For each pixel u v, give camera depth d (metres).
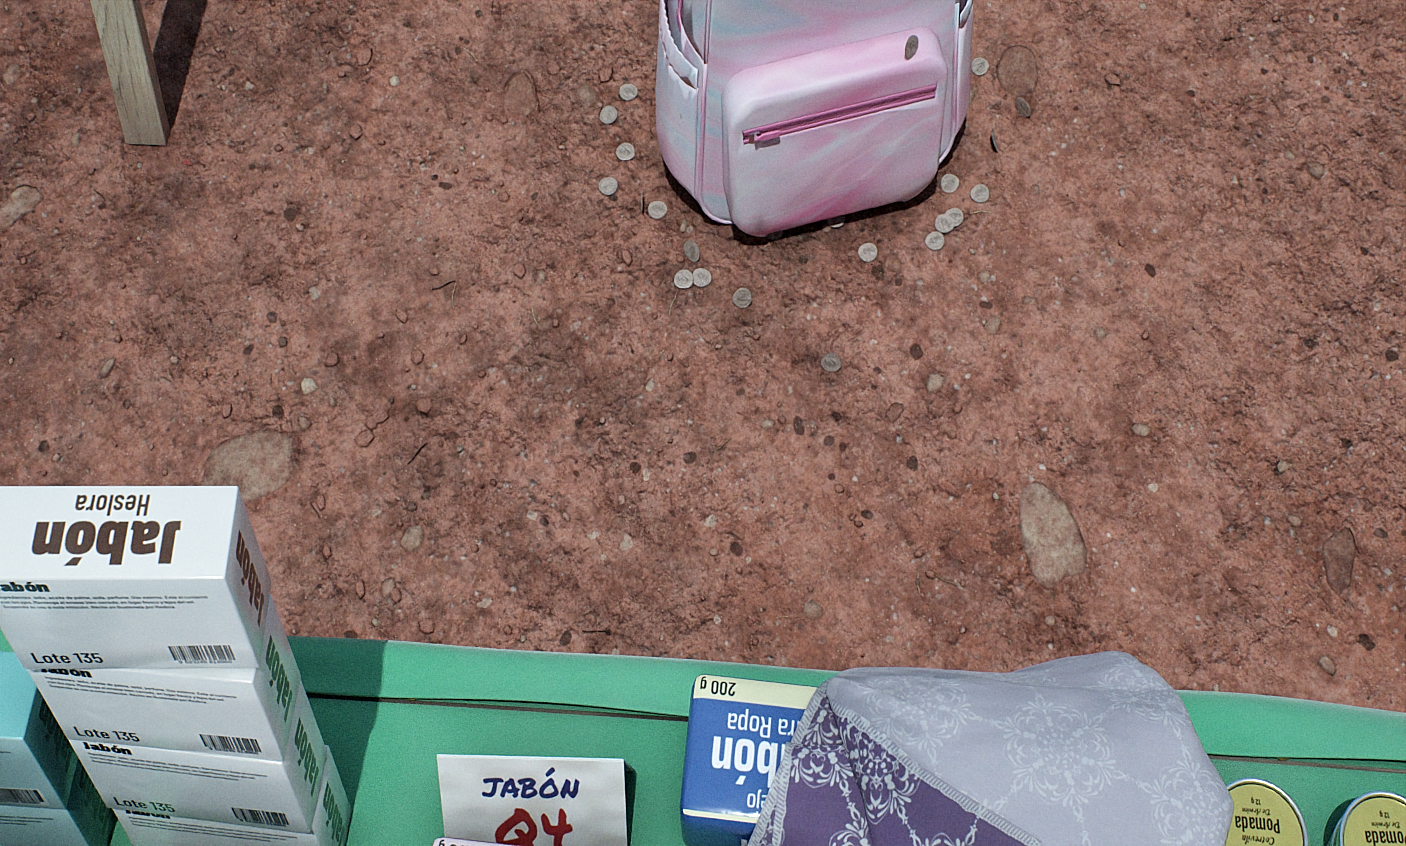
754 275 2.218
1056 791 0.848
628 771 0.911
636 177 2.287
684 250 2.227
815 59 2.074
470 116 2.334
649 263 2.228
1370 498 2.071
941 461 2.099
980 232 2.238
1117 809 0.844
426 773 0.913
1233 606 2.015
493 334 2.191
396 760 0.916
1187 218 2.238
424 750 0.918
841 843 0.857
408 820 0.902
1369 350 2.152
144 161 2.310
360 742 0.921
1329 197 2.249
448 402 2.149
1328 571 2.024
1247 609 2.013
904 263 2.220
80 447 2.138
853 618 2.016
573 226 2.258
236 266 2.242
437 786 0.910
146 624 0.719
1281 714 0.915
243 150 2.319
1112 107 2.317
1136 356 2.156
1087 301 2.190
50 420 2.154
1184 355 2.153
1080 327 2.176
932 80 2.093
